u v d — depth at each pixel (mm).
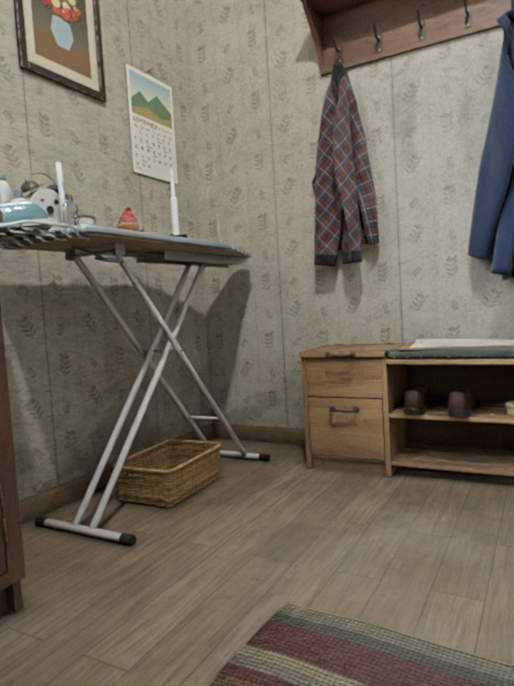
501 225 1779
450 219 2001
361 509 1601
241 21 2338
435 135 2000
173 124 2356
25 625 1099
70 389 1834
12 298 1642
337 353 1914
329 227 2141
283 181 2310
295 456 2193
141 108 2171
